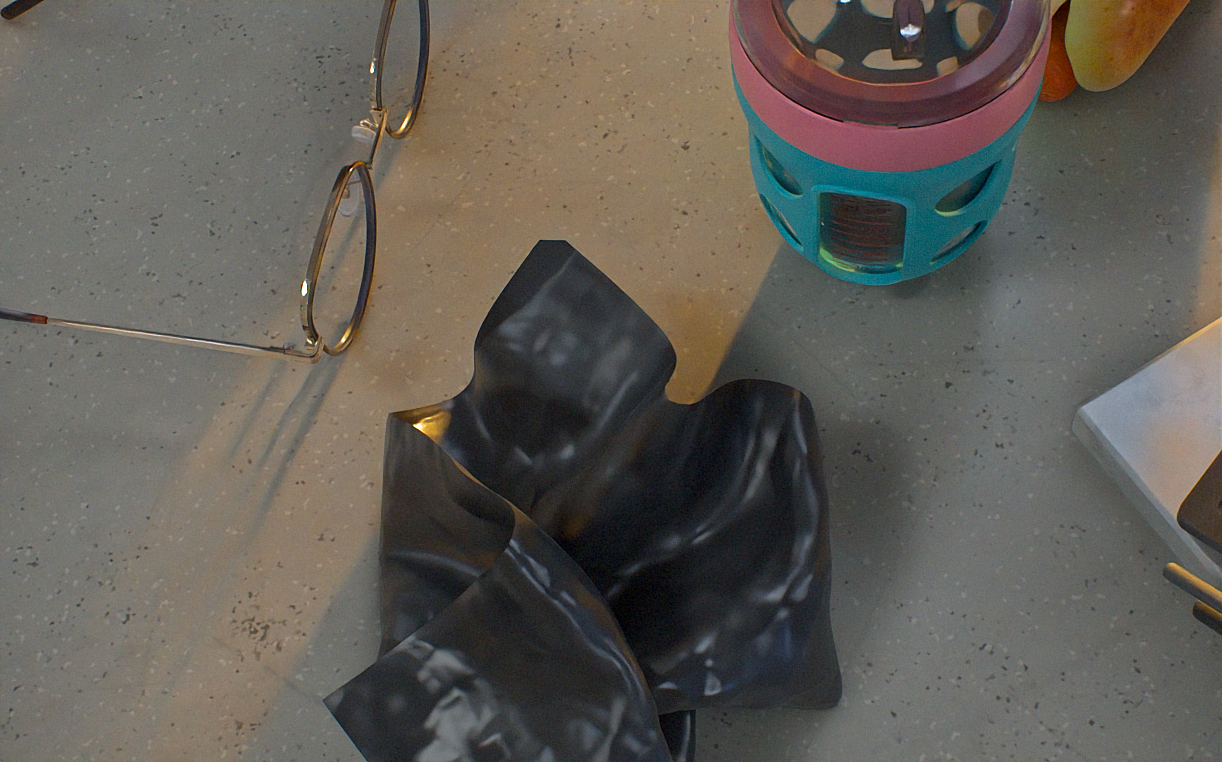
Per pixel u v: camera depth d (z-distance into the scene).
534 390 0.519
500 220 0.575
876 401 0.539
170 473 0.544
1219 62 0.584
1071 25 0.558
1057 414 0.534
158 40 0.616
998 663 0.502
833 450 0.533
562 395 0.515
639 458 0.472
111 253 0.579
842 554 0.519
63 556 0.534
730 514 0.500
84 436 0.551
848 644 0.507
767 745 0.496
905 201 0.492
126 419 0.553
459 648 0.473
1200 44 0.588
